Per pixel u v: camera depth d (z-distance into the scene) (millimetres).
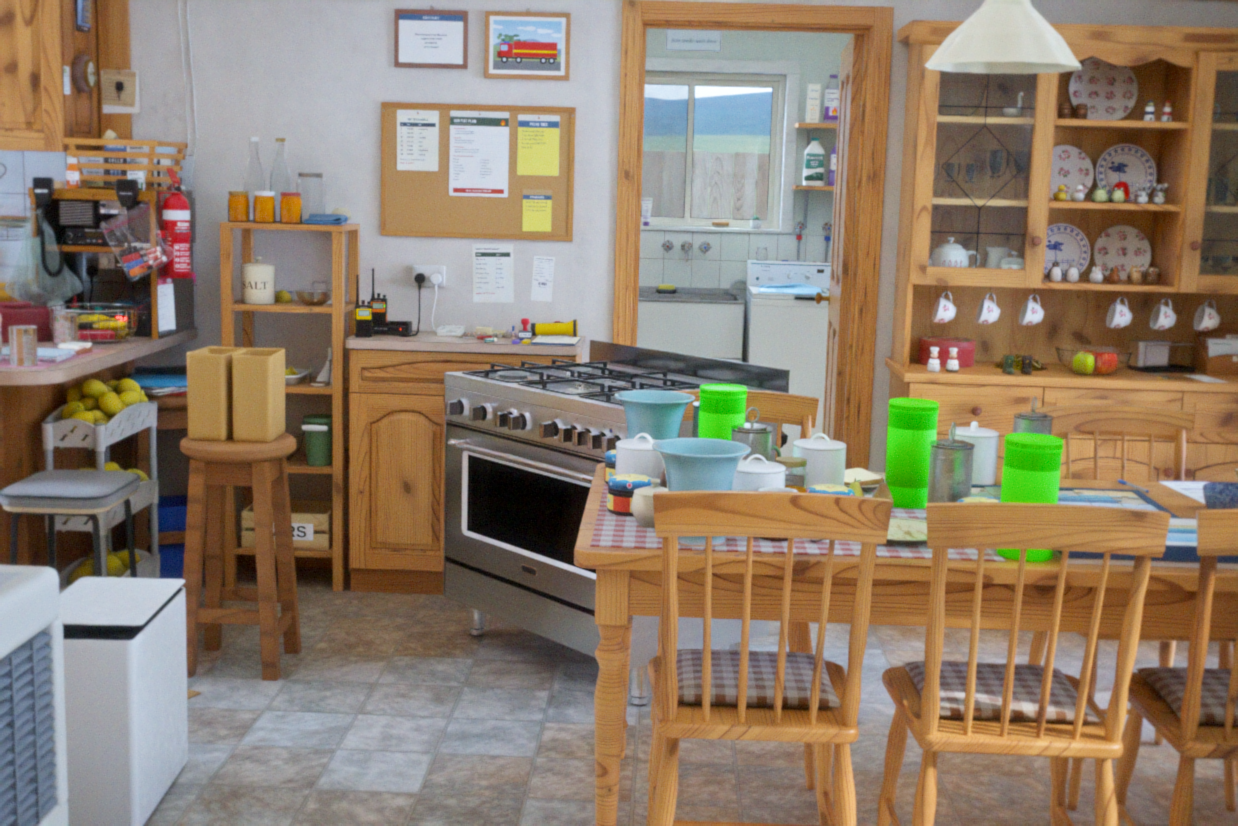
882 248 5321
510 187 5329
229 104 5330
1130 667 2730
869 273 5319
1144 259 5224
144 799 3332
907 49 5211
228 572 5273
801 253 8025
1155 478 4946
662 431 3568
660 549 2895
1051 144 4939
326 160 5347
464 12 5233
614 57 5253
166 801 3481
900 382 5111
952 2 5181
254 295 5149
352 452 5161
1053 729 2831
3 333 4800
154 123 5350
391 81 5296
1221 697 2934
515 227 5350
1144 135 5193
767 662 3069
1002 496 2910
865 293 5328
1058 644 4888
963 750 2770
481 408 4485
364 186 5357
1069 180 5201
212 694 4198
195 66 5313
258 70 5307
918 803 2807
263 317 5445
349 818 3418
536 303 5399
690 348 7615
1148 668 3132
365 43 5278
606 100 5277
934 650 2733
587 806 3520
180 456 5538
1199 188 4923
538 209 5334
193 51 5305
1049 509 2624
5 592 2394
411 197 5348
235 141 5349
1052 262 5244
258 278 5142
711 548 2707
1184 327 5291
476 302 5406
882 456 5438
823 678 2999
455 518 4682
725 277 8061
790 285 7709
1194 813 3579
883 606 2911
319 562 5566
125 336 4962
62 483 4313
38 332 4852
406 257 5391
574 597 4253
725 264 8050
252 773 3657
